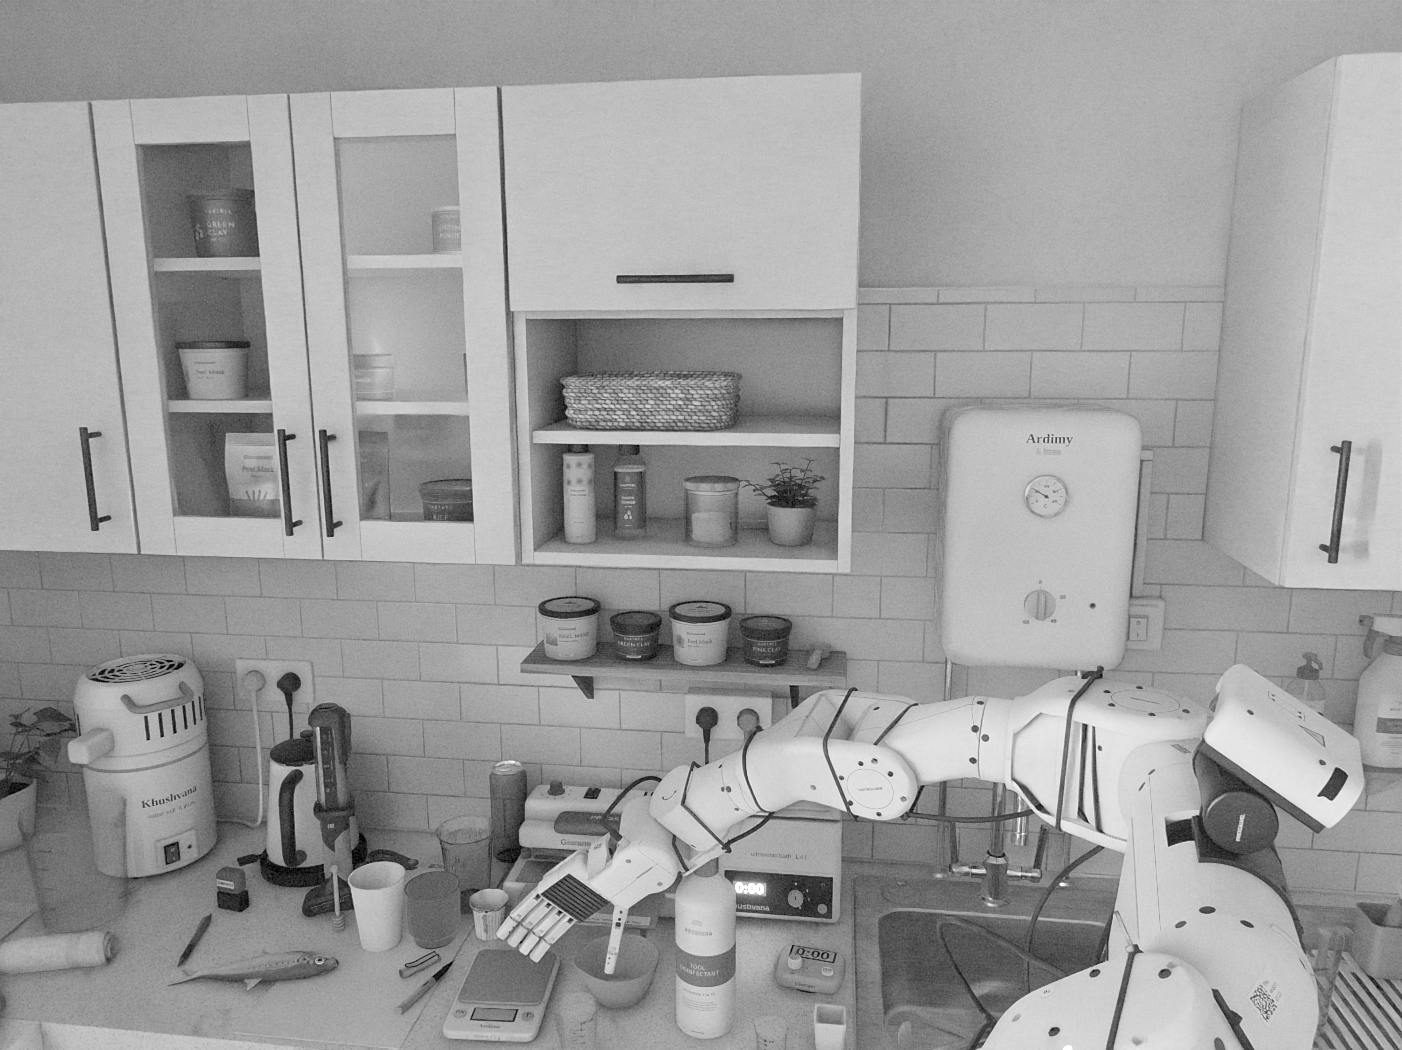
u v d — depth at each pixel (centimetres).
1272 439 140.4
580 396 150.1
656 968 154.7
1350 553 134.1
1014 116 159.2
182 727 178.9
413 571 186.9
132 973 154.1
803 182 134.7
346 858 168.7
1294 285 134.7
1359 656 166.7
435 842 192.0
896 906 170.4
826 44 160.9
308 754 177.8
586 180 138.5
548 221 140.3
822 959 152.3
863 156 163.3
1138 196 158.9
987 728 105.0
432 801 195.4
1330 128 126.2
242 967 151.6
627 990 143.2
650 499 177.5
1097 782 99.1
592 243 140.0
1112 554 149.0
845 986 150.4
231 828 198.1
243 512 163.5
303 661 192.7
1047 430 147.2
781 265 137.1
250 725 197.7
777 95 133.1
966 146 160.9
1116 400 164.3
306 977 150.3
